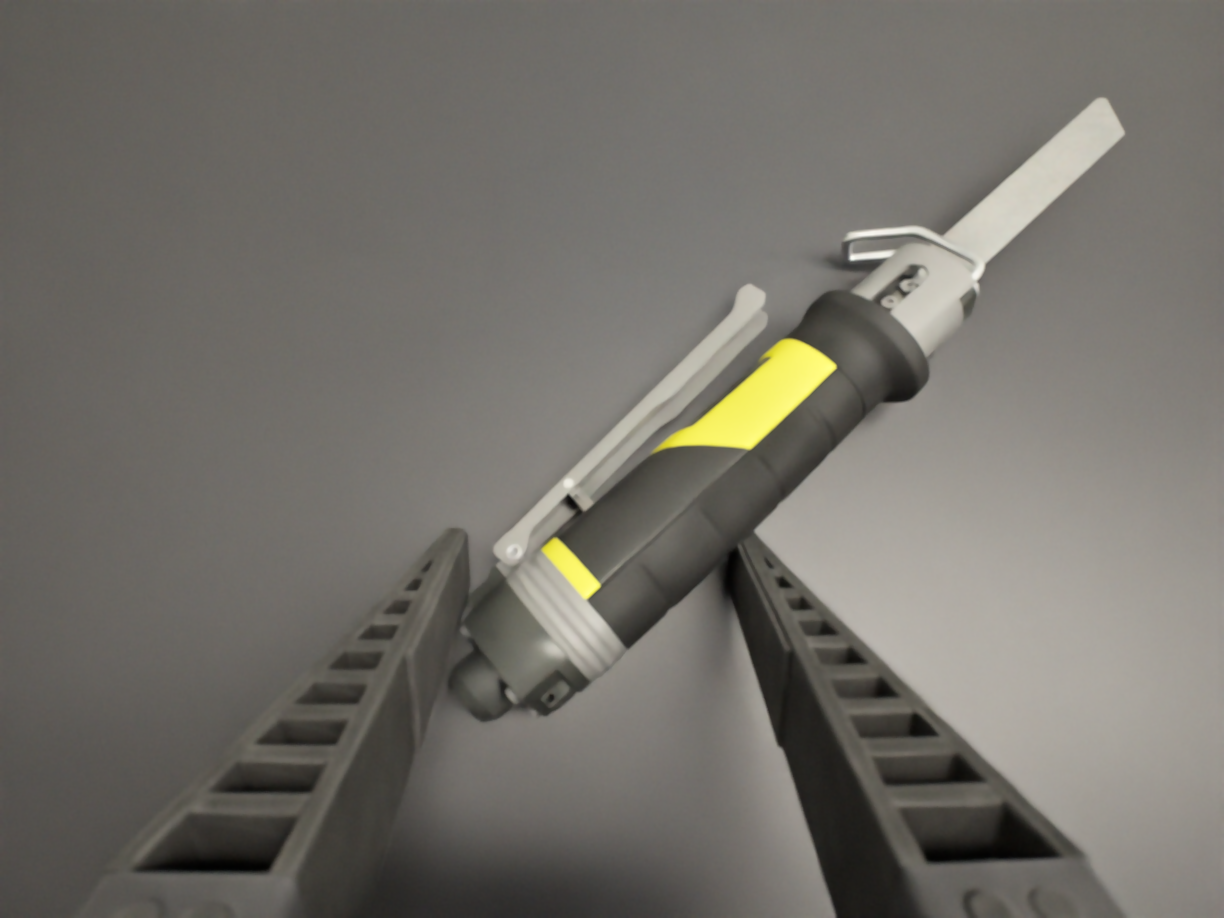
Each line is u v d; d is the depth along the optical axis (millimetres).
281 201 209
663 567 154
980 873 75
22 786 162
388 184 212
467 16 231
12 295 199
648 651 174
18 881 156
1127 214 215
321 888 81
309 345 196
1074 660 176
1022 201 193
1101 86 229
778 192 214
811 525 184
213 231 206
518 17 232
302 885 76
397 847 160
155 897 72
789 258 207
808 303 203
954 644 176
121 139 215
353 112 219
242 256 204
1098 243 211
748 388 169
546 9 233
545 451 189
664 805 164
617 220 210
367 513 183
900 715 103
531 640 149
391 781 110
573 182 213
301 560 179
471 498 185
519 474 187
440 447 188
